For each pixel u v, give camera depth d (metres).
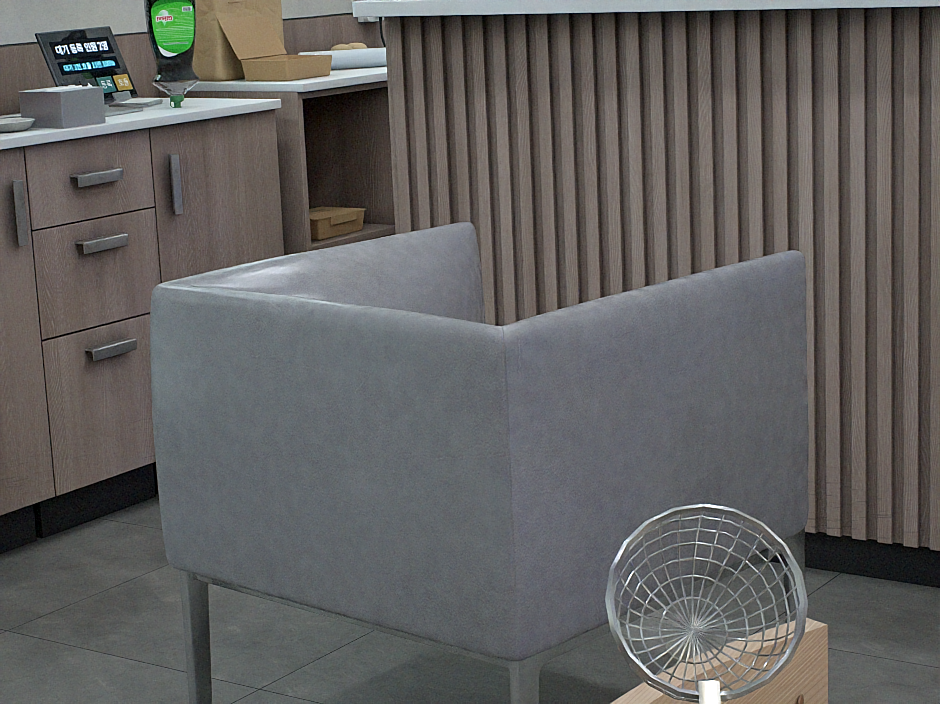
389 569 2.591
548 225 3.857
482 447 2.439
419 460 2.512
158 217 4.245
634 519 2.618
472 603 2.500
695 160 3.659
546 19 3.768
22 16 4.448
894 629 3.371
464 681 3.224
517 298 3.945
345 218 4.845
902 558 3.598
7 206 3.888
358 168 5.018
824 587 3.599
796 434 2.909
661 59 3.644
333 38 5.379
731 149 3.599
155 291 2.844
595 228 3.797
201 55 4.777
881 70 3.406
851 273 3.512
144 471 4.360
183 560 2.897
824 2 3.345
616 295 2.592
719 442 2.750
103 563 3.934
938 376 3.457
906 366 3.487
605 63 3.713
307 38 5.287
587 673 3.234
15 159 3.895
